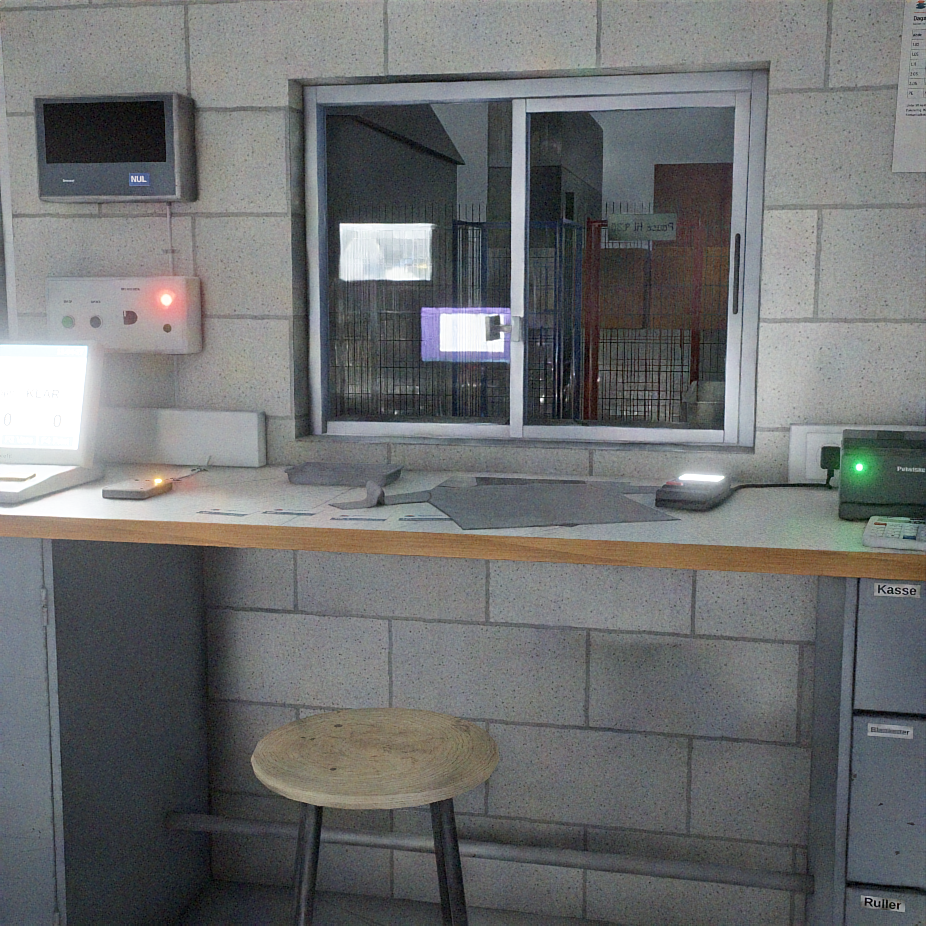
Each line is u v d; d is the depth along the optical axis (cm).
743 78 231.7
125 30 247.9
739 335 238.6
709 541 177.3
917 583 173.7
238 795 266.2
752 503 209.0
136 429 254.3
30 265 259.4
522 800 252.5
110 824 224.5
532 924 251.1
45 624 203.2
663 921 249.6
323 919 253.0
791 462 227.3
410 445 247.2
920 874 179.2
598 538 179.2
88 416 227.0
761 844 243.2
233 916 254.3
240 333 251.6
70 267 257.5
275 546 188.8
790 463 227.3
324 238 257.0
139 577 231.8
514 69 232.8
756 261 235.7
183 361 255.1
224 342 252.6
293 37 240.9
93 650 216.2
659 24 226.2
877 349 225.9
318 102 249.6
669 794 245.7
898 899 180.3
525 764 251.3
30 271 259.6
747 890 245.1
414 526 188.1
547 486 224.4
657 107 236.1
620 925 250.9
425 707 254.2
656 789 246.2
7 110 255.6
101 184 244.1
